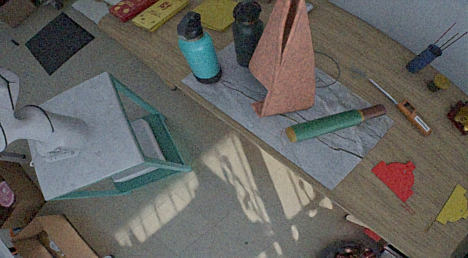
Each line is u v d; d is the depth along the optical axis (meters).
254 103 0.672
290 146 0.643
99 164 0.743
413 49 0.710
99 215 1.353
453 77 0.669
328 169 0.624
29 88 1.609
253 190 1.358
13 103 0.472
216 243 1.292
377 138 0.637
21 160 1.464
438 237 0.558
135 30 0.767
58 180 0.736
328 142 0.641
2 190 1.255
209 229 1.314
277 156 0.641
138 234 1.319
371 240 1.249
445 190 0.591
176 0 0.763
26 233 1.168
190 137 1.447
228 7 0.757
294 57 0.447
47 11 1.833
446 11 0.491
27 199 1.211
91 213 1.358
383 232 0.576
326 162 0.628
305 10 0.348
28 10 1.791
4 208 1.293
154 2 0.786
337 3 0.767
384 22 0.701
